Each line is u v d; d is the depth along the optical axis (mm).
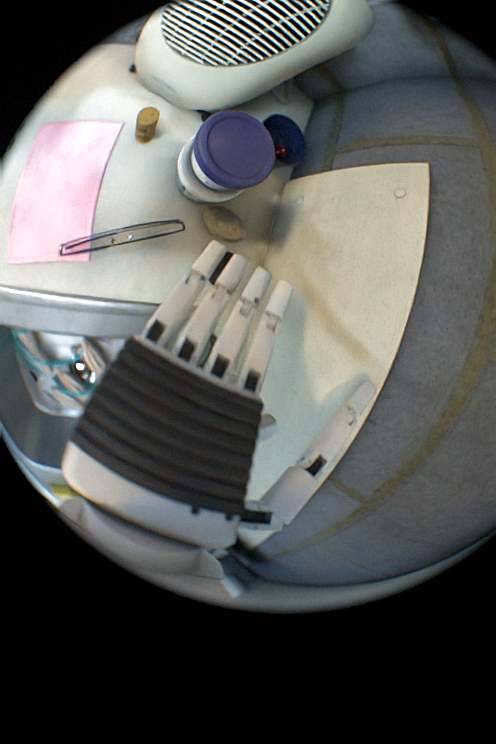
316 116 250
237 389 83
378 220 164
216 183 125
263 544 230
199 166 111
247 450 61
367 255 171
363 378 161
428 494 83
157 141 132
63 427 131
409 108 130
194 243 209
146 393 55
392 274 153
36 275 72
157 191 158
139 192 144
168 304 93
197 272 115
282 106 217
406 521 79
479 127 69
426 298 138
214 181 122
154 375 61
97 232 123
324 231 211
